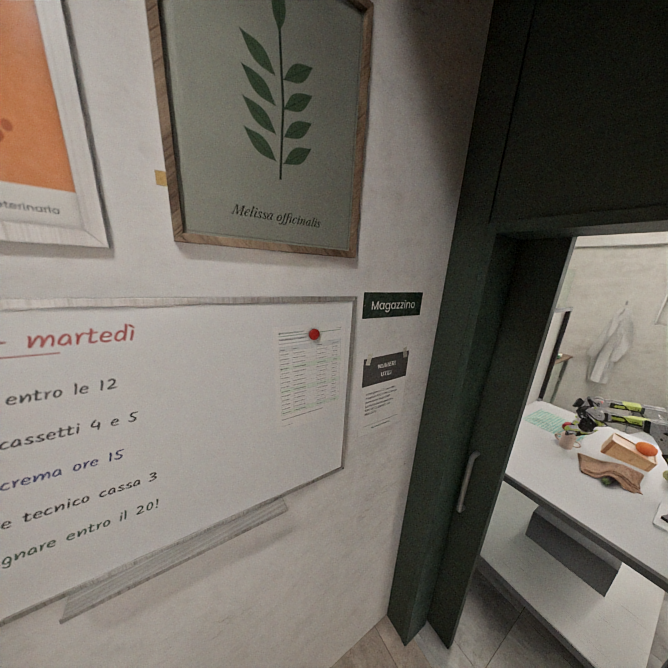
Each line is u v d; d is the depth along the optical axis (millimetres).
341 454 839
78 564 498
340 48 507
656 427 1184
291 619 953
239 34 418
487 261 767
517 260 858
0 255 350
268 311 570
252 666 902
